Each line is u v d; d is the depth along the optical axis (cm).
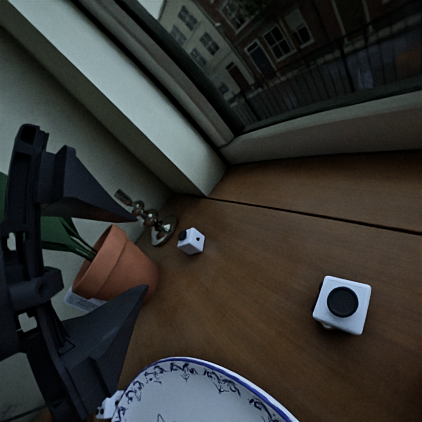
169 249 32.1
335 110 14.6
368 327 6.0
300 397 5.6
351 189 13.3
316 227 14.2
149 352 16.1
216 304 16.2
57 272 5.0
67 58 16.4
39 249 5.1
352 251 10.1
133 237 51.6
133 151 44.4
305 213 16.4
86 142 39.2
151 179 52.9
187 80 25.1
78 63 17.6
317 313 7.3
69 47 15.8
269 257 16.1
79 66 17.9
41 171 5.2
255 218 21.6
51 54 17.4
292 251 14.6
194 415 7.3
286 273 13.5
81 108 36.1
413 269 5.7
